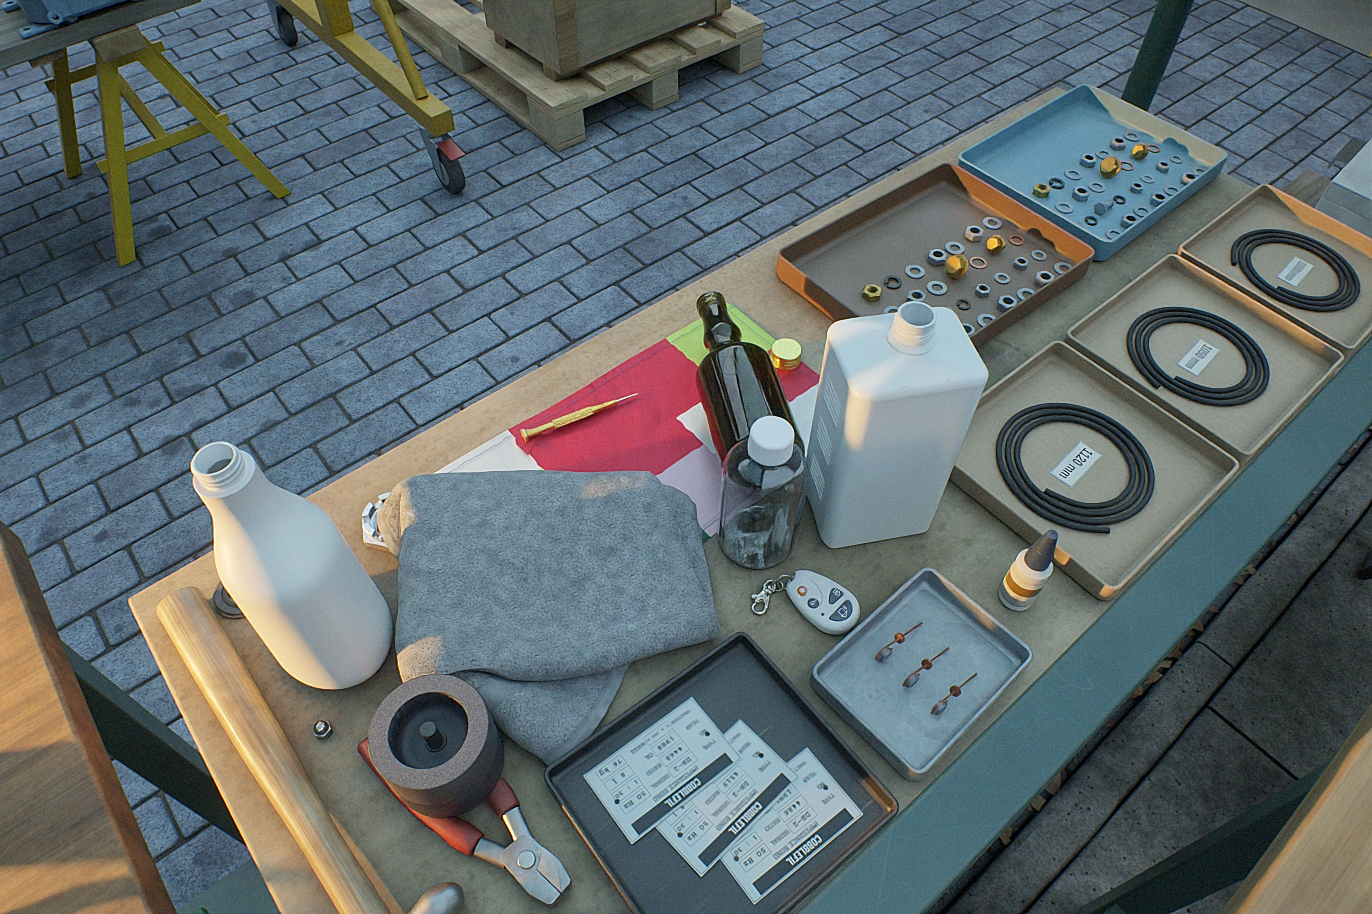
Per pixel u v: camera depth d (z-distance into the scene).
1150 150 1.021
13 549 0.722
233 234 2.304
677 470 0.732
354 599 0.564
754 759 0.580
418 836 0.554
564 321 2.099
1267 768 1.407
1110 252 0.890
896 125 2.629
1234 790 1.386
